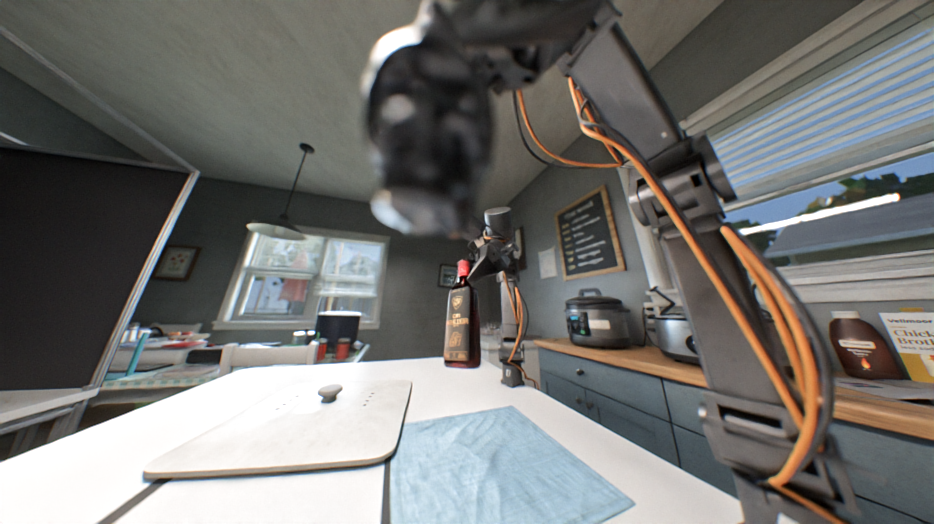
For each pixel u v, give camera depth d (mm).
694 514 198
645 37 1043
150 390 894
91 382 700
